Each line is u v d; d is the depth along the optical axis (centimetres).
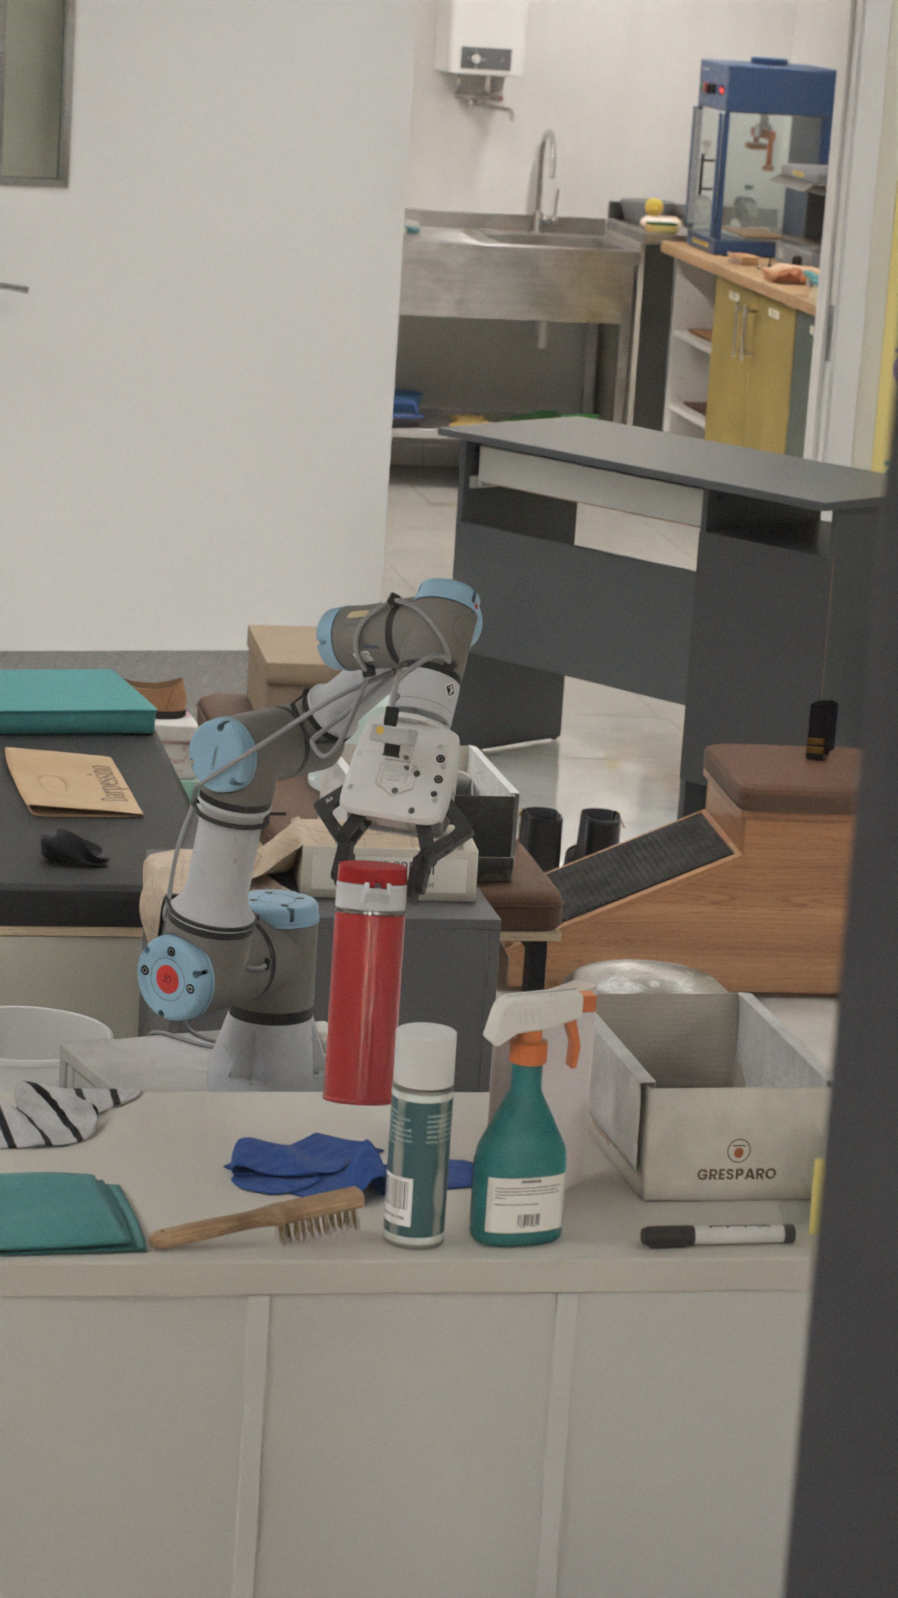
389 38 830.2
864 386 879.9
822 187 1157.6
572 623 816.9
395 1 828.6
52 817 588.7
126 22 810.6
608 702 921.5
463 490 834.9
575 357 1290.6
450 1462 325.4
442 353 1281.7
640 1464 328.9
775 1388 329.5
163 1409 319.2
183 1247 318.9
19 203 812.8
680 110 1276.3
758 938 672.7
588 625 813.6
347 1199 320.7
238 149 825.4
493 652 834.6
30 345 821.2
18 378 822.2
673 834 692.4
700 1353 327.3
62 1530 320.2
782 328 1095.9
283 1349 319.9
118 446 833.2
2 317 817.7
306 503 850.6
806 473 794.9
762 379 1116.0
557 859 724.5
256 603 852.7
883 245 872.4
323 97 828.7
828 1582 121.2
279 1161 338.9
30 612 836.1
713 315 1234.8
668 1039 366.1
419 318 1277.2
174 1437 320.1
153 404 833.4
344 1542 325.4
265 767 372.9
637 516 1210.3
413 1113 319.0
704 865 670.1
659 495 799.2
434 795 348.2
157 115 817.8
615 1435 327.7
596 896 674.6
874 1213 117.1
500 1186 322.2
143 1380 318.2
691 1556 332.0
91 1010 556.2
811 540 786.0
